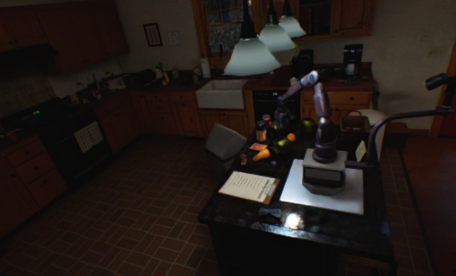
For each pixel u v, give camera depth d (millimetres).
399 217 2318
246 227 1281
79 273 2271
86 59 3682
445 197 2445
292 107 3199
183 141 4214
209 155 2603
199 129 3935
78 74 3946
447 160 2903
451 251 1980
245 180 1601
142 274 2175
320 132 1294
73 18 3470
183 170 3472
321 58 3367
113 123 3863
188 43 3953
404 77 3131
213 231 1448
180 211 2785
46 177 3013
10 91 3144
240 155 1869
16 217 2764
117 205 3019
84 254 2449
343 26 2814
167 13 3830
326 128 1296
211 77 3953
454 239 2062
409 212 2350
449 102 1092
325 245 1142
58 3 3261
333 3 2758
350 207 1283
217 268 2128
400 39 2955
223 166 2443
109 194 3229
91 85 3974
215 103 3552
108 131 3796
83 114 3382
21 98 3256
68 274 2279
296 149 1836
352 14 2729
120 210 2934
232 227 1319
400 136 3178
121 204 3025
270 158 1782
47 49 3121
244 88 3290
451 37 2784
